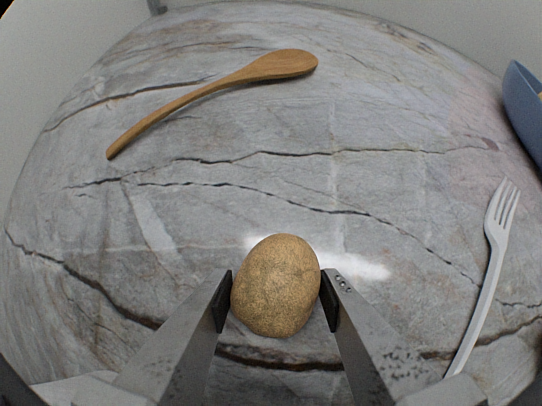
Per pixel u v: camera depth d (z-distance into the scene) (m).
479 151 0.174
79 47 0.159
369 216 0.143
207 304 0.070
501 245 0.131
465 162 0.167
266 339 0.115
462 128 0.183
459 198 0.153
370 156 0.158
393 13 0.254
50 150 0.152
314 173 0.150
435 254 0.137
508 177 0.169
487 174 0.165
